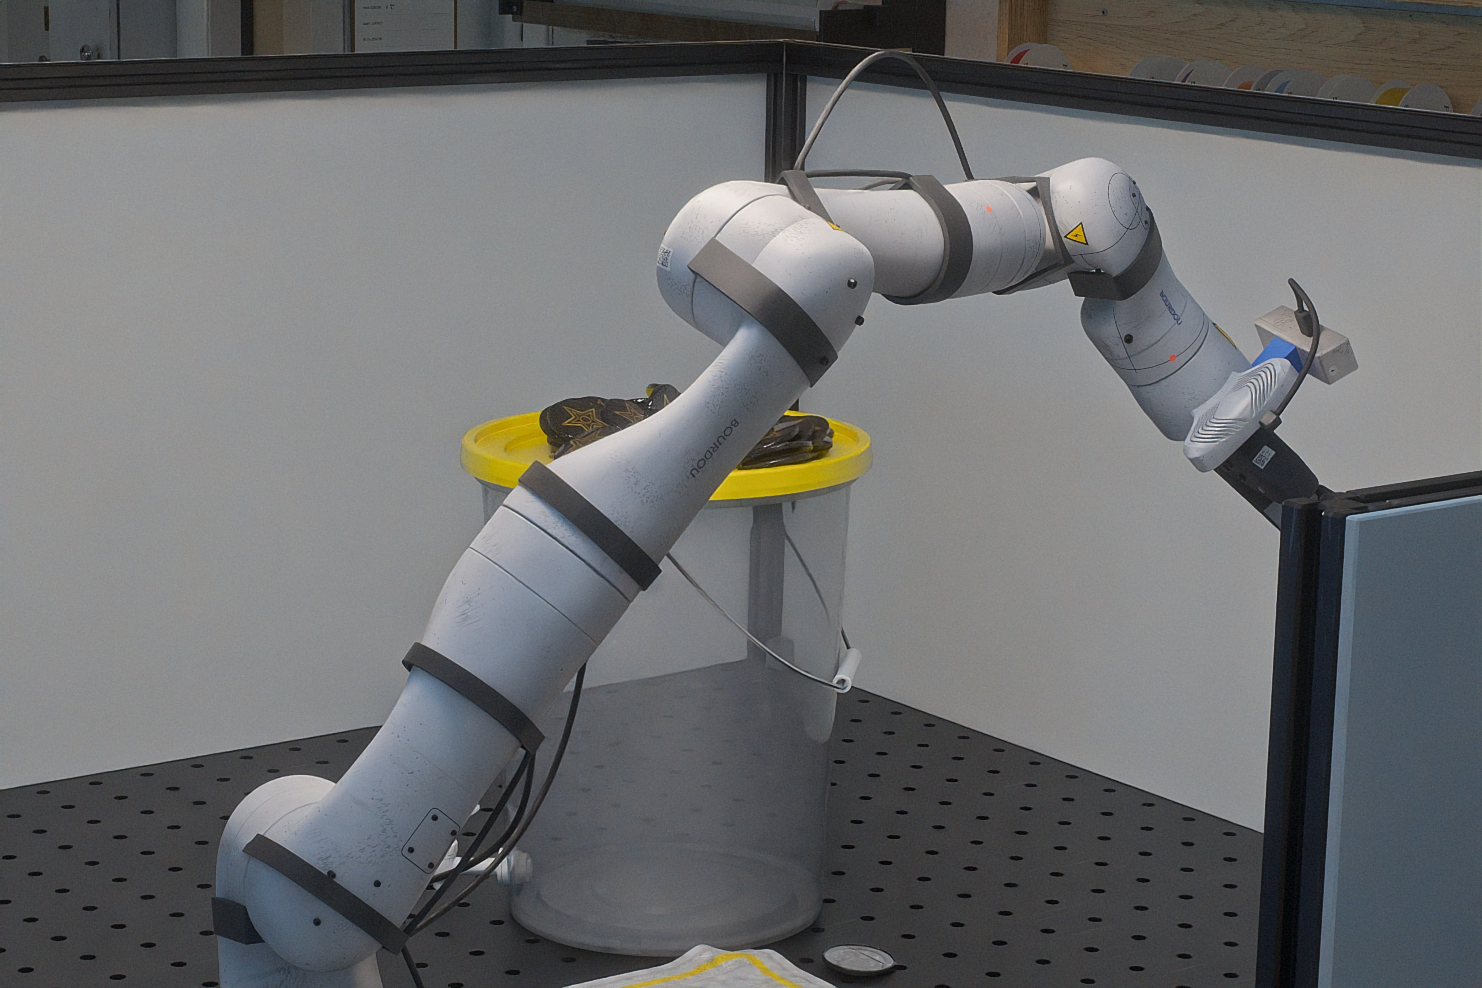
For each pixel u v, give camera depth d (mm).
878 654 3278
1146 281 2094
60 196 2845
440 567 3149
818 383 3311
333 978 1846
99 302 2885
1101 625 3005
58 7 5883
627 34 4381
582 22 4460
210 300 2950
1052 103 2939
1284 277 2772
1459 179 2606
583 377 3210
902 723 3187
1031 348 3043
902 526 3225
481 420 3148
